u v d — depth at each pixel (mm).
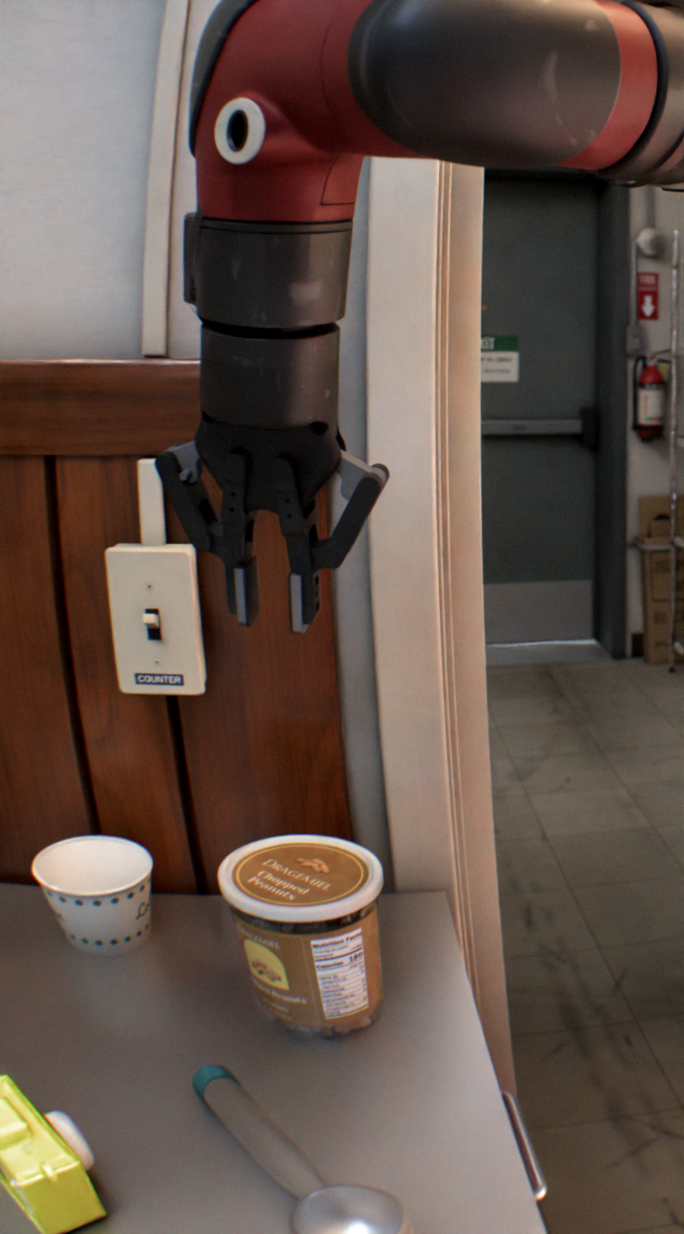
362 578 817
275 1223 383
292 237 476
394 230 797
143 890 650
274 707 775
